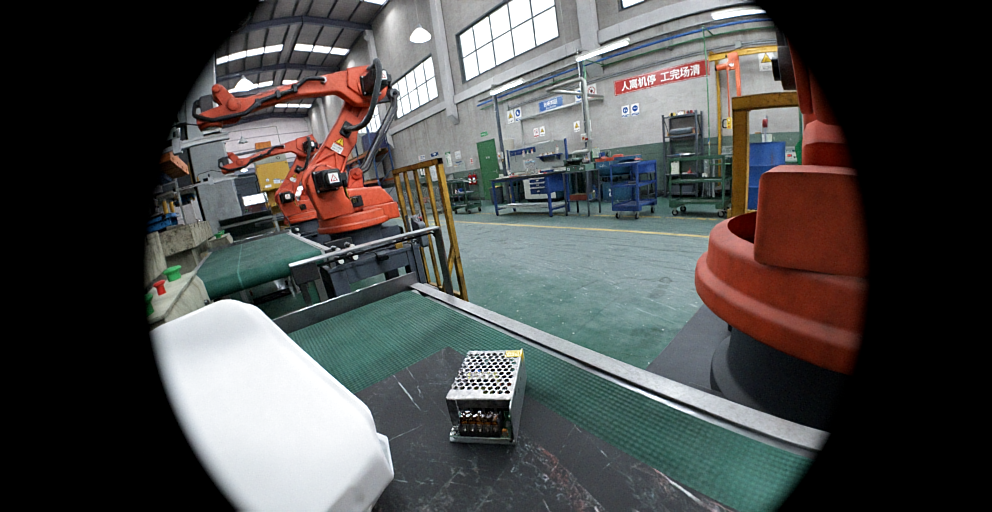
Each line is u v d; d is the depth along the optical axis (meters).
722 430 0.225
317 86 1.751
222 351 0.184
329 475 0.157
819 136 0.338
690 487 0.188
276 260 1.239
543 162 6.791
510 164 7.551
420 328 0.474
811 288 0.285
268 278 1.189
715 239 0.447
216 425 0.148
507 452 0.241
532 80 8.839
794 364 0.357
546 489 0.206
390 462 0.203
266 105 1.602
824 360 0.269
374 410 0.307
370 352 0.423
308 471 0.154
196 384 0.159
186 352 0.170
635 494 0.191
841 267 0.263
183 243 1.751
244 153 3.387
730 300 0.379
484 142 11.295
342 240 1.882
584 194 5.841
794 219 0.291
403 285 0.686
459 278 2.260
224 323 0.199
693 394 0.274
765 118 3.829
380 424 0.287
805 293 0.292
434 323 0.484
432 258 2.502
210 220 4.526
